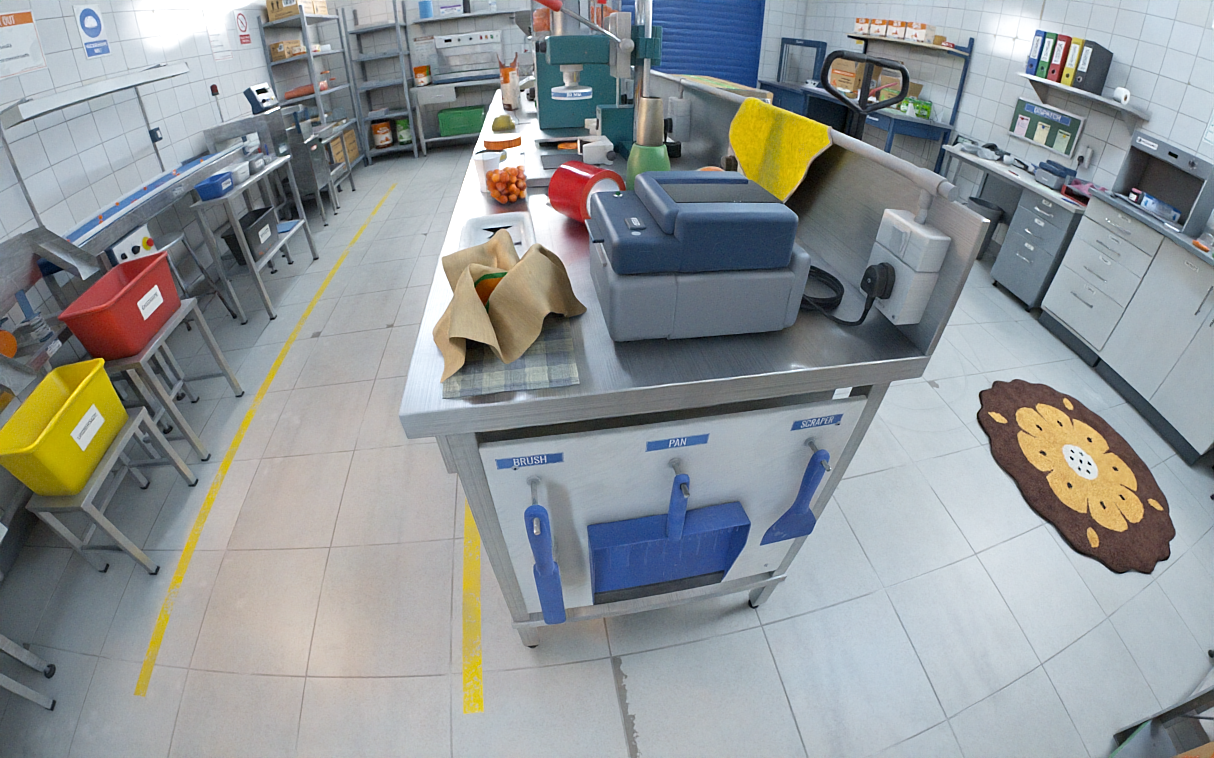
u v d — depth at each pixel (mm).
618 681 1000
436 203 3532
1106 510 1213
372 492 1417
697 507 706
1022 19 2126
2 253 807
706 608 1139
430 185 3950
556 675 1011
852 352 559
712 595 981
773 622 1098
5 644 647
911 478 1431
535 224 871
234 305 2143
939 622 1039
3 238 1046
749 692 964
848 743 843
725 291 526
